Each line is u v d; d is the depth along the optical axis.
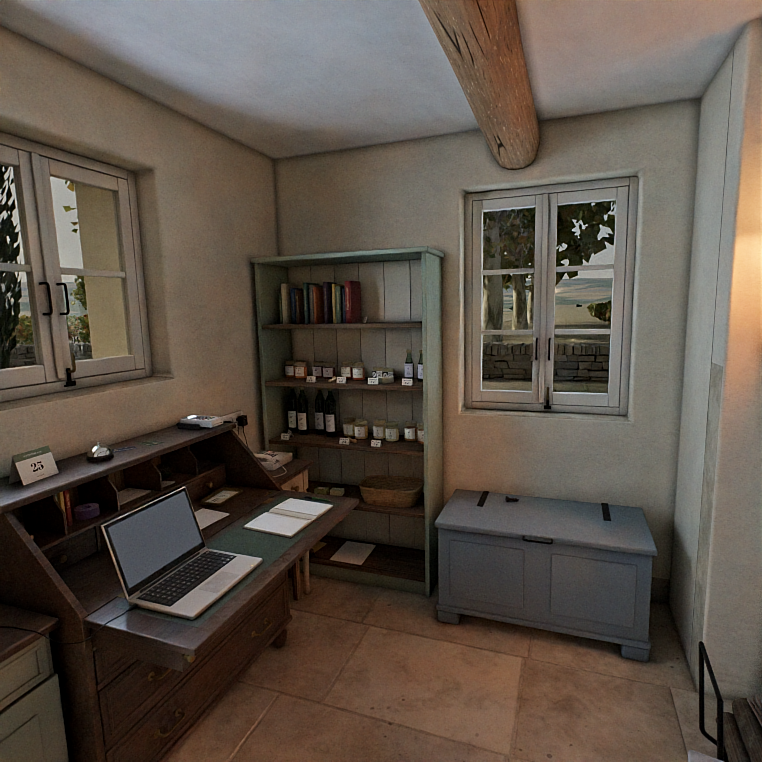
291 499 2.091
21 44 1.612
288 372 2.991
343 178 2.853
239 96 2.102
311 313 2.849
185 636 1.237
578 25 1.630
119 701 1.434
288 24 1.585
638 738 1.781
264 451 2.722
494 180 2.575
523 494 2.758
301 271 3.014
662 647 2.248
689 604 2.157
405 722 1.874
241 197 2.703
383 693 2.018
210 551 1.644
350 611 2.572
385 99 2.167
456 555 2.386
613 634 2.191
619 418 2.565
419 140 2.676
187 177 2.321
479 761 1.705
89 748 1.381
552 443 2.665
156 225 2.188
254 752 1.761
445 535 2.397
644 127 2.316
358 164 2.811
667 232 2.345
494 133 2.042
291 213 2.997
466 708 1.933
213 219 2.497
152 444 1.945
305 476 2.648
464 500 2.652
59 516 1.580
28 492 1.445
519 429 2.714
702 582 1.968
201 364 2.445
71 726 1.395
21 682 1.254
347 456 3.088
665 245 2.355
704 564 1.948
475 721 1.871
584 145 2.411
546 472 2.698
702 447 2.026
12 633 1.269
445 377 2.815
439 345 2.725
